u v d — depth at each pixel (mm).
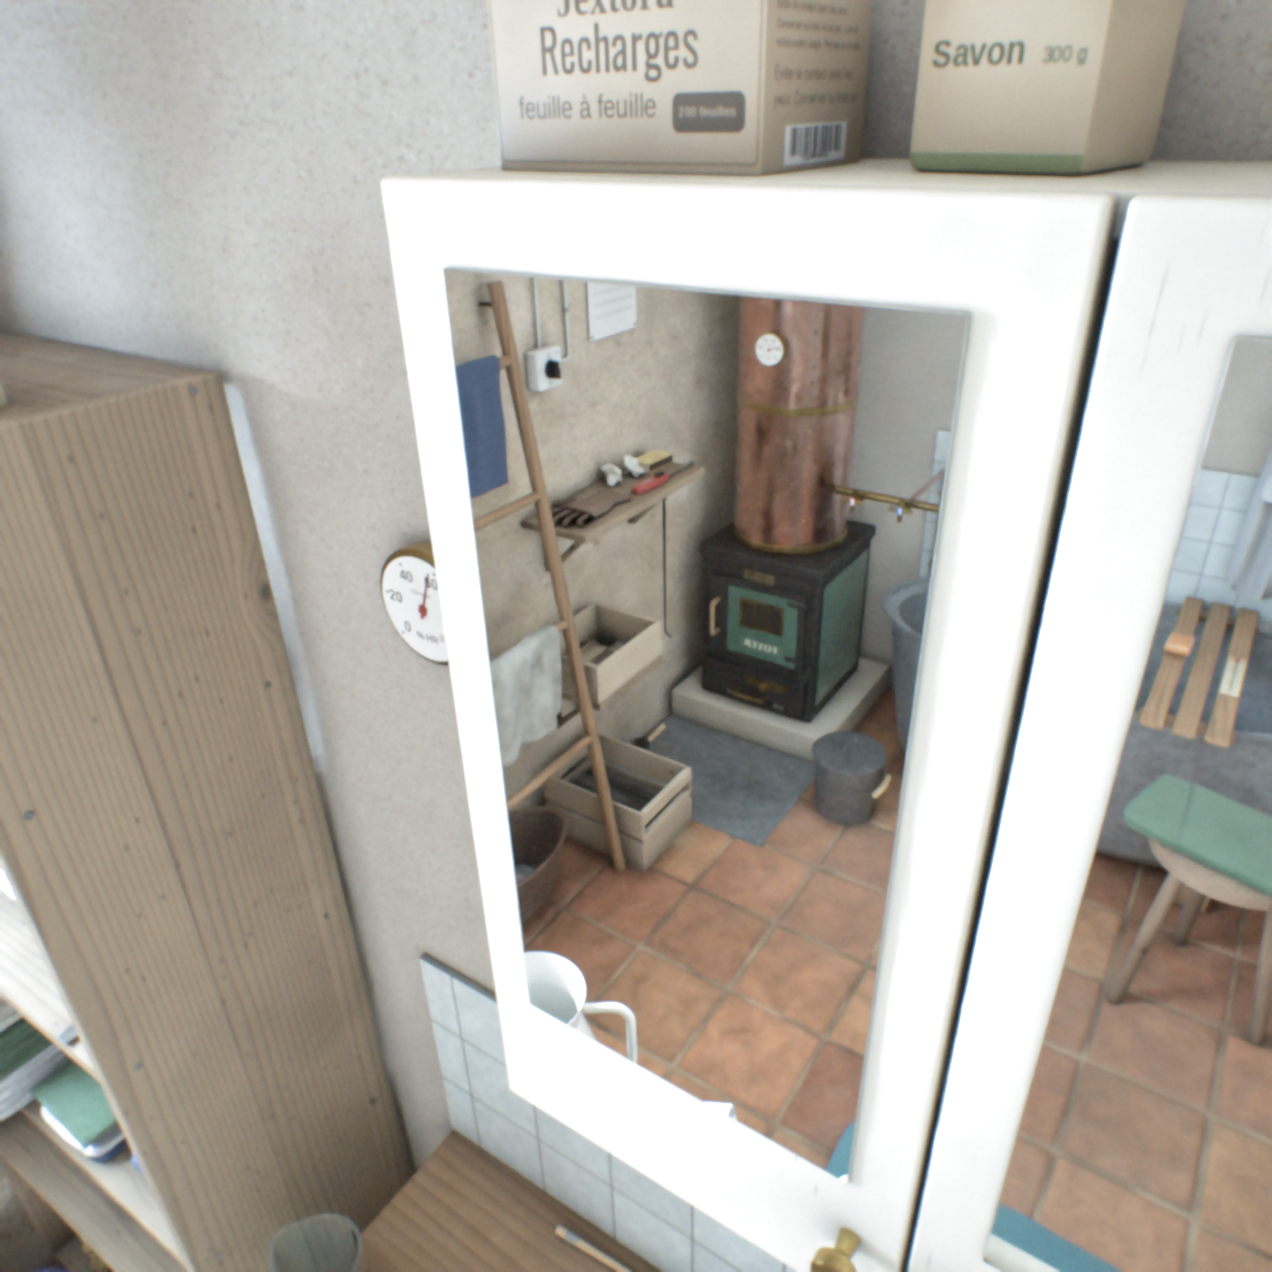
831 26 376
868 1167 519
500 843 585
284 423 790
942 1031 446
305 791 984
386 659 853
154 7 670
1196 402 281
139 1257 1373
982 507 330
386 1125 1253
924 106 349
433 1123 1240
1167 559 303
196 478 794
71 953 810
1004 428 314
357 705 913
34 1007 947
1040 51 317
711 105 364
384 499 760
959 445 325
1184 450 288
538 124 412
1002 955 407
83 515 725
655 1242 1018
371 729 917
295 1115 1099
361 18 578
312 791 992
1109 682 331
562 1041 645
